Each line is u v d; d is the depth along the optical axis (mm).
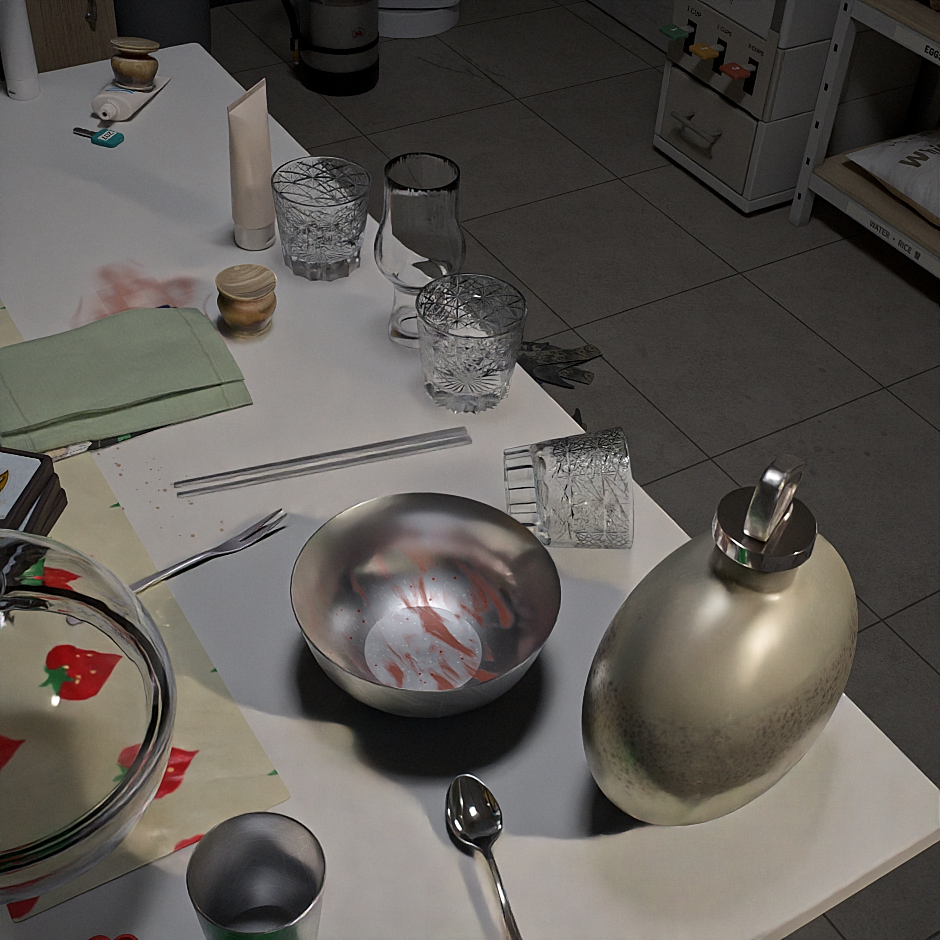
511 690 865
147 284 1178
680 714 691
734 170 2698
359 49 2968
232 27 3279
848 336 2453
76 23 2793
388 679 858
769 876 774
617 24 3421
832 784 825
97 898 739
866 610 1945
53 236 1226
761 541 690
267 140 1172
